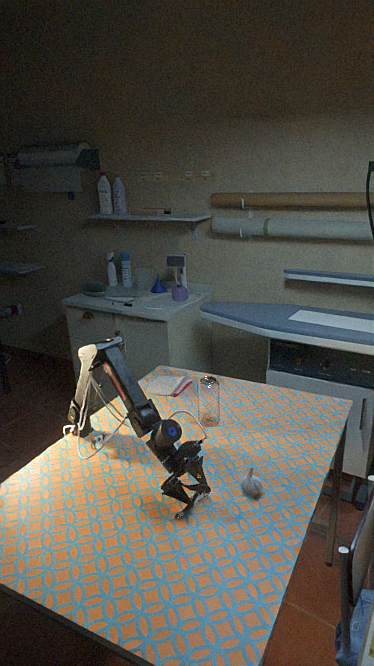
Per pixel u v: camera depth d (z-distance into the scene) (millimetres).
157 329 2618
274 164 2497
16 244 3801
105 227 3252
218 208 2754
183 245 2968
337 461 1759
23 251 3785
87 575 1002
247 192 2567
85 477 1321
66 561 1040
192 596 944
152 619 899
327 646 1632
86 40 2837
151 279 3169
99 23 2754
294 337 2155
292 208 2526
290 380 2347
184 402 1719
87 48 2852
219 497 1222
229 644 847
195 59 2529
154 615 907
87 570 1014
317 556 2005
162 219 2726
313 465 1337
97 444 1477
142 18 2607
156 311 2616
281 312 2391
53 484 1296
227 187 2681
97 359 1303
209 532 1107
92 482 1299
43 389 3628
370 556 1184
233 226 2618
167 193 2901
